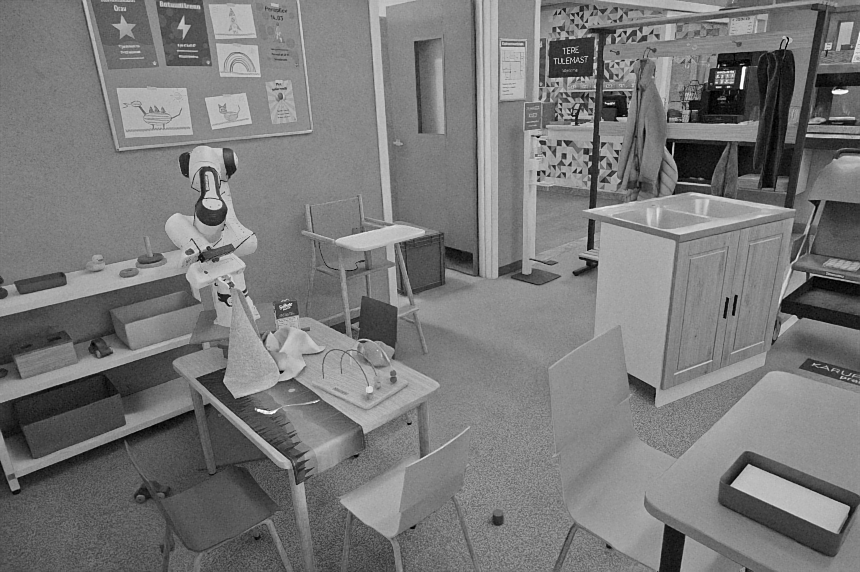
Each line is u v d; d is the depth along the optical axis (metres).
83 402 2.604
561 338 3.419
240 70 2.785
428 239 4.187
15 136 2.261
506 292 4.199
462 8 3.943
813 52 3.128
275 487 2.233
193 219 1.949
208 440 2.269
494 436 2.500
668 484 1.080
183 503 1.708
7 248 2.326
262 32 2.816
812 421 1.256
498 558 1.859
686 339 2.591
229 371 1.968
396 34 4.502
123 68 2.448
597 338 1.518
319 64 3.078
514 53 4.068
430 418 2.653
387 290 3.777
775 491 1.012
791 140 3.321
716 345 2.718
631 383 2.887
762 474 1.055
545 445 2.424
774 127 3.347
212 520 1.642
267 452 1.600
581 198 7.381
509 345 3.355
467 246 4.528
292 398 1.859
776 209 2.763
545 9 9.318
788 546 0.929
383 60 4.760
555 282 4.365
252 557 1.902
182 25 2.566
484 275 4.517
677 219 2.818
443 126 4.596
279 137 3.017
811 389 1.381
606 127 4.168
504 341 3.409
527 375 3.005
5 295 2.171
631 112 3.801
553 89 9.593
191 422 2.698
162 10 2.498
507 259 4.571
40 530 2.059
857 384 2.794
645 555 1.284
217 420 2.682
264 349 1.935
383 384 1.894
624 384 1.616
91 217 2.506
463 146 4.277
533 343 3.368
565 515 2.031
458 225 4.543
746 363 2.924
